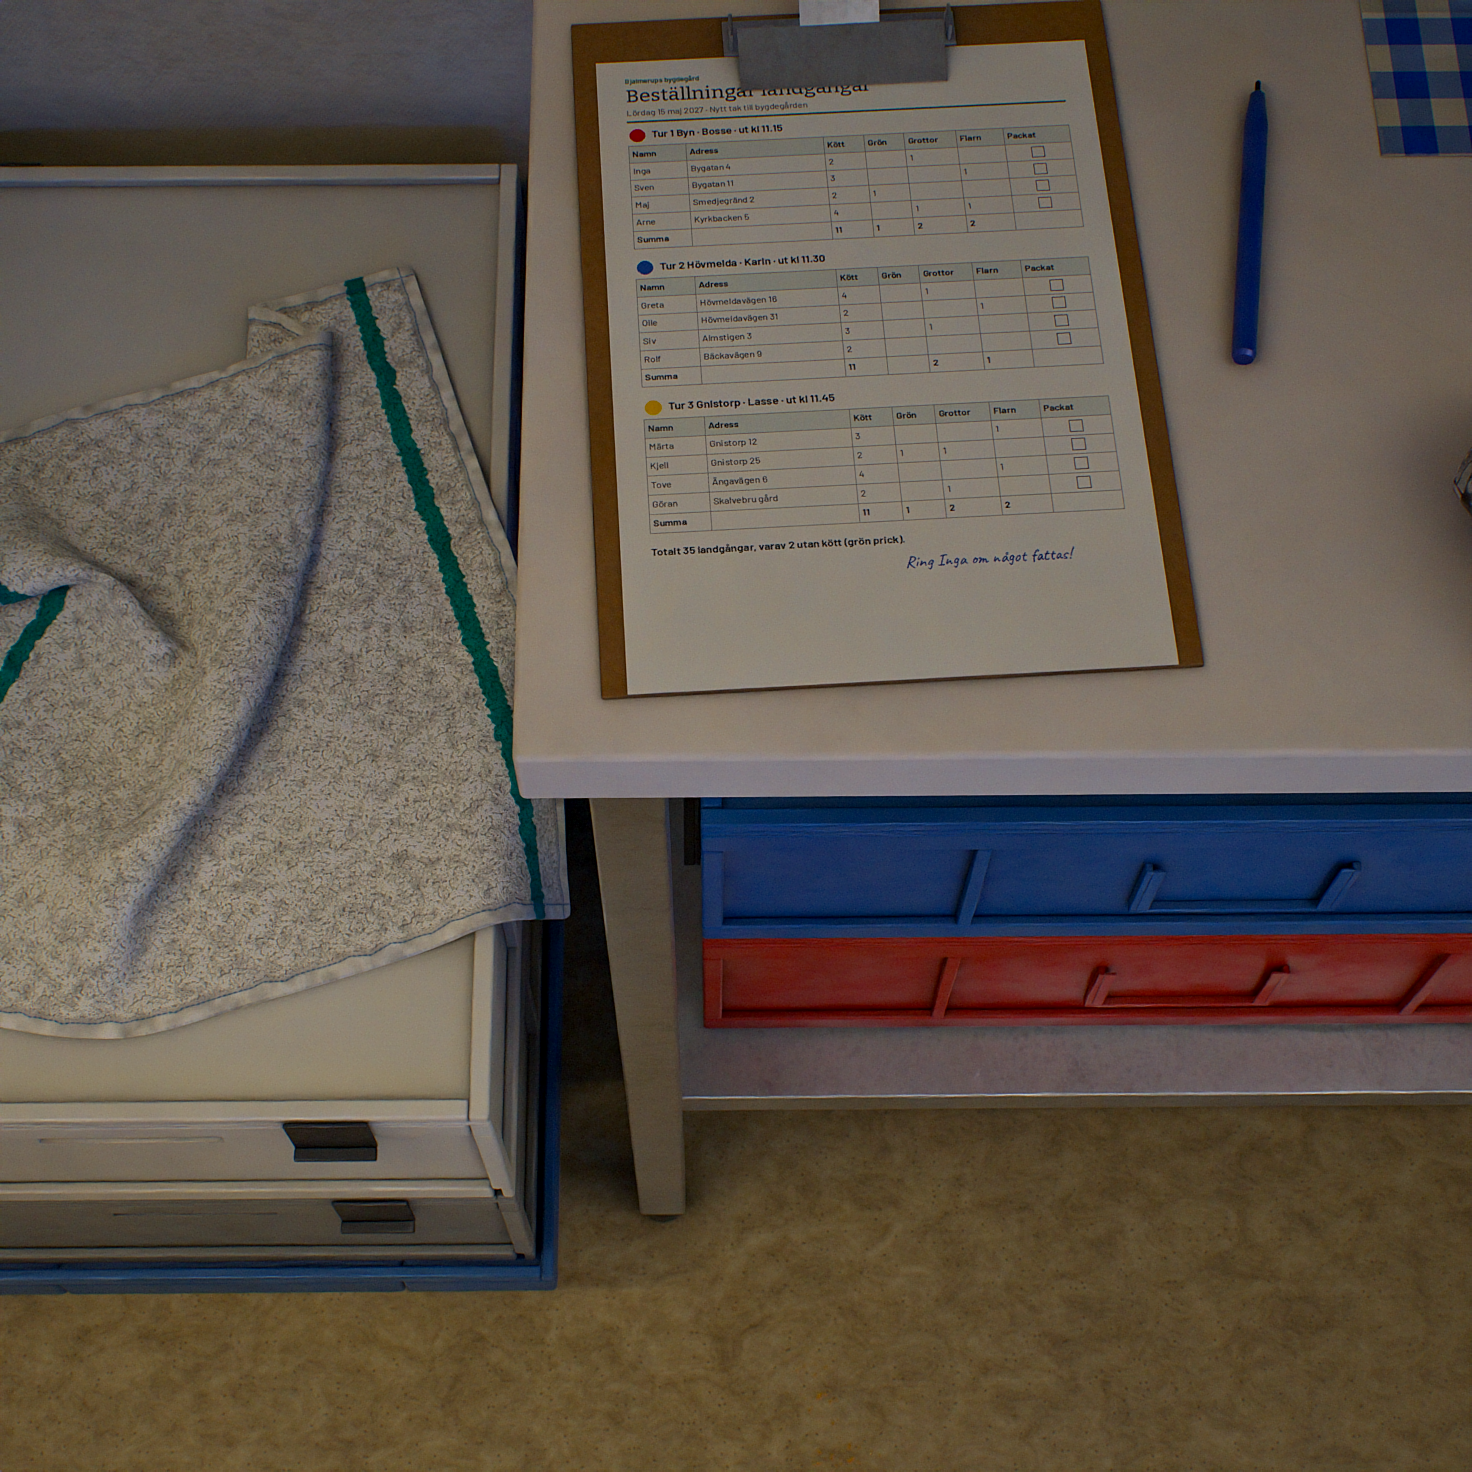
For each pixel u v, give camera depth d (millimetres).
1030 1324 1711
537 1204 1587
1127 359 970
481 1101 1245
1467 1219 1741
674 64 1029
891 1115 1771
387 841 1306
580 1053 1790
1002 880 1332
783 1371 1698
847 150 1011
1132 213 999
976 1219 1741
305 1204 1417
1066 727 909
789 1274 1725
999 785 930
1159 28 1041
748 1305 1716
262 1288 1583
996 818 1239
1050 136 1014
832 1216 1741
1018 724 910
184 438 1403
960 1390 1693
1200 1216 1742
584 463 955
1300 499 949
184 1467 1671
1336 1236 1736
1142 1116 1771
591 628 926
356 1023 1270
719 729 909
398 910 1290
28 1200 1403
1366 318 982
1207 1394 1692
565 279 989
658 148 1011
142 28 1422
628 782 924
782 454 952
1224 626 926
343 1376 1696
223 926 1287
